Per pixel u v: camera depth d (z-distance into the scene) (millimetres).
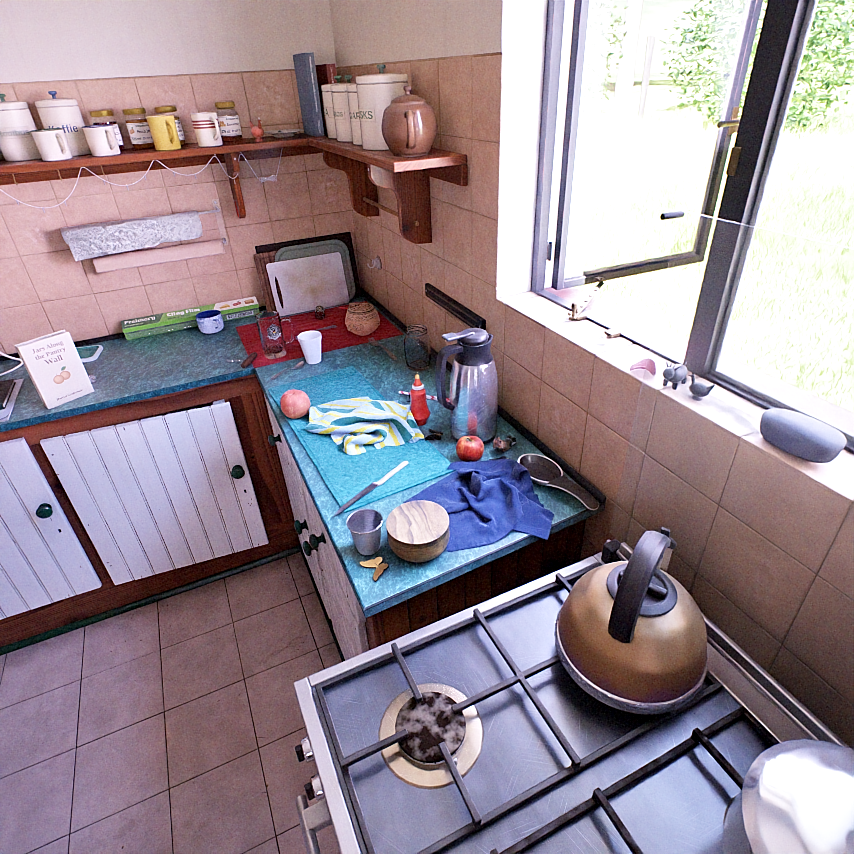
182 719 1784
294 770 1638
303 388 1731
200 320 2111
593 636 819
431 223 1657
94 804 1584
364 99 1450
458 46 1281
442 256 1649
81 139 1732
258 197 2134
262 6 1858
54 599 1999
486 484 1222
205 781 1623
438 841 712
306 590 2209
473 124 1306
